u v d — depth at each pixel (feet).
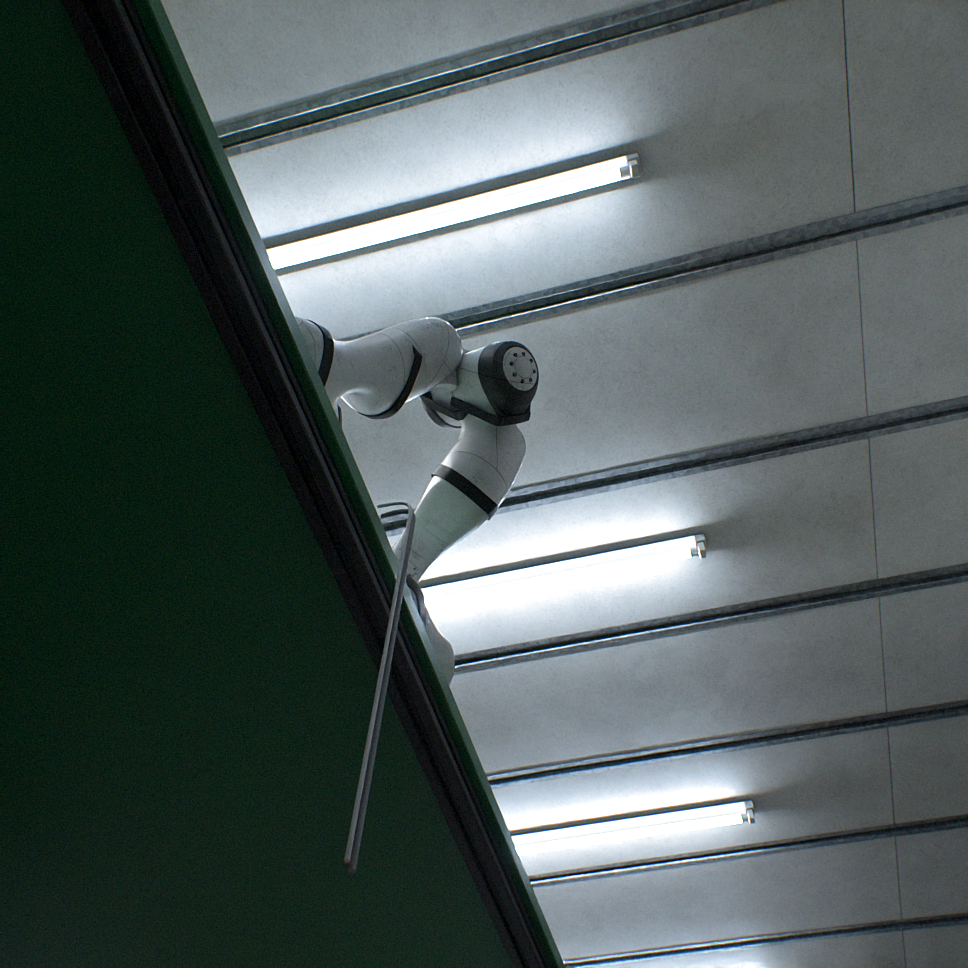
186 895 4.008
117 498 2.963
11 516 3.009
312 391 2.748
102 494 2.956
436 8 7.755
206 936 4.156
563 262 8.832
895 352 9.218
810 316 9.050
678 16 7.792
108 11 2.138
